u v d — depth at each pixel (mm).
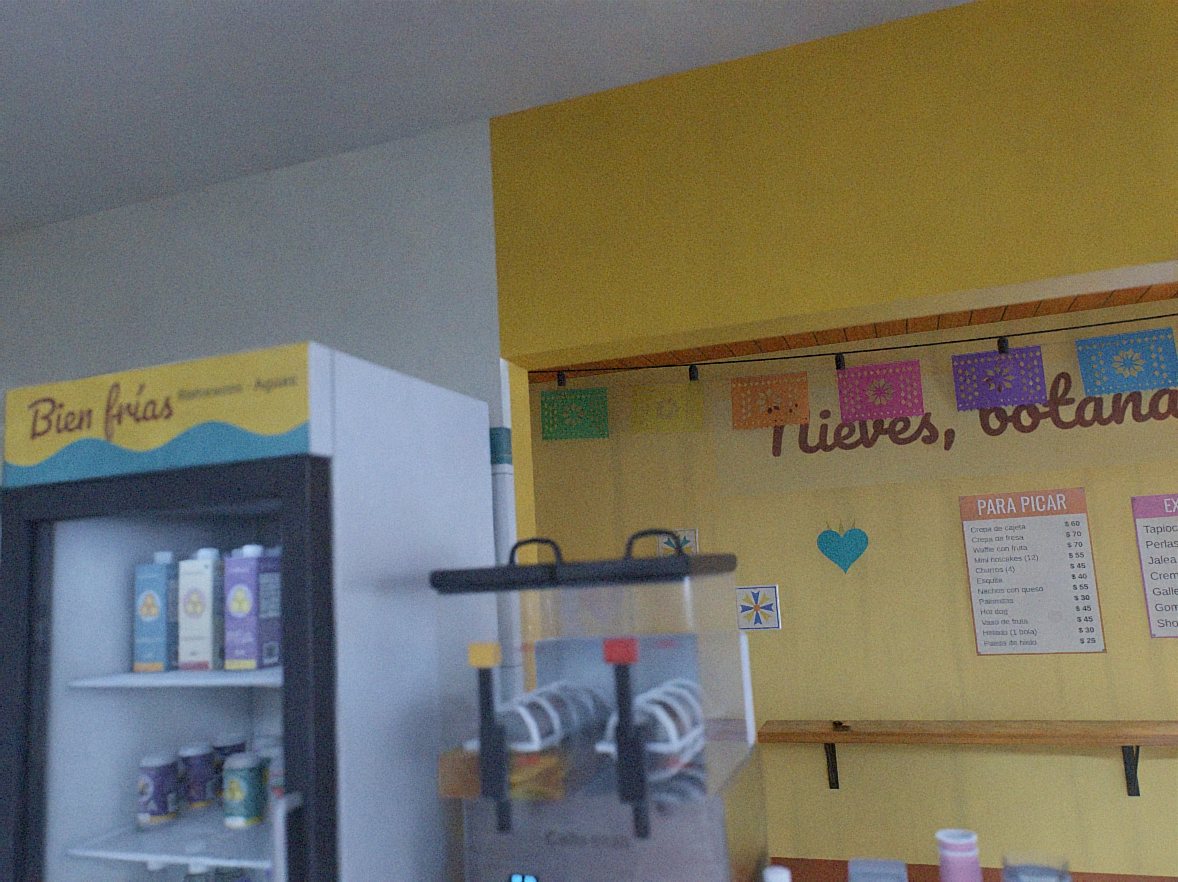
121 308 2338
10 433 1533
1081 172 1601
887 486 2980
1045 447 2833
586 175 1930
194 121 1968
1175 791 2619
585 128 1943
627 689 1244
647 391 3247
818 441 3070
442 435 1709
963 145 1674
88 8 1570
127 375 1458
